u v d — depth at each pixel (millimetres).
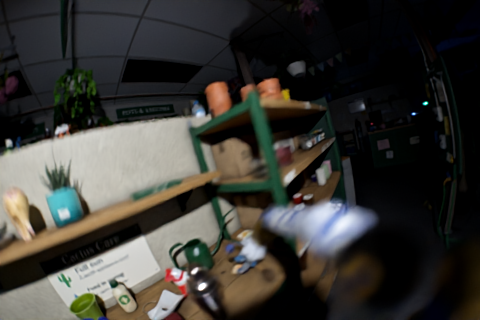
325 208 209
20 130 1156
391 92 3729
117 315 348
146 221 590
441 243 670
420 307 389
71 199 321
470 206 633
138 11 924
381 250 99
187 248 583
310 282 721
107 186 505
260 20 1515
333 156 1422
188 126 802
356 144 4885
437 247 675
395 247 91
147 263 548
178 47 1660
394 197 1763
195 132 765
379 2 1036
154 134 670
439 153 858
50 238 223
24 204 209
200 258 572
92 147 480
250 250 453
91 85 1061
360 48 2437
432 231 857
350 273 115
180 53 1795
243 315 343
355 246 127
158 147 677
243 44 1980
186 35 1492
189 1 1026
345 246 140
